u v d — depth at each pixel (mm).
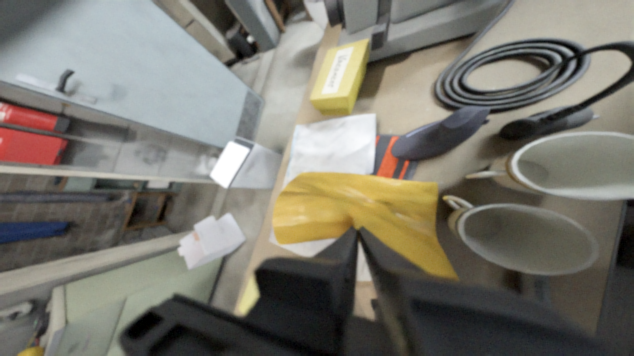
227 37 1593
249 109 1383
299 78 1356
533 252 124
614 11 148
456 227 136
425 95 214
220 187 1619
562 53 156
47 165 659
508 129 158
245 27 1521
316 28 1374
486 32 194
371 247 66
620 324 146
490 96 180
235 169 818
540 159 146
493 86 181
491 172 135
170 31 814
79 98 595
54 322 610
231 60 1916
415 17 200
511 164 125
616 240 126
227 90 1162
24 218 1251
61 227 1347
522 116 164
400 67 238
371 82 257
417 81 222
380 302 60
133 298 796
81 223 1516
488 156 171
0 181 1133
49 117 590
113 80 667
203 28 1515
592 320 124
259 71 1686
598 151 117
